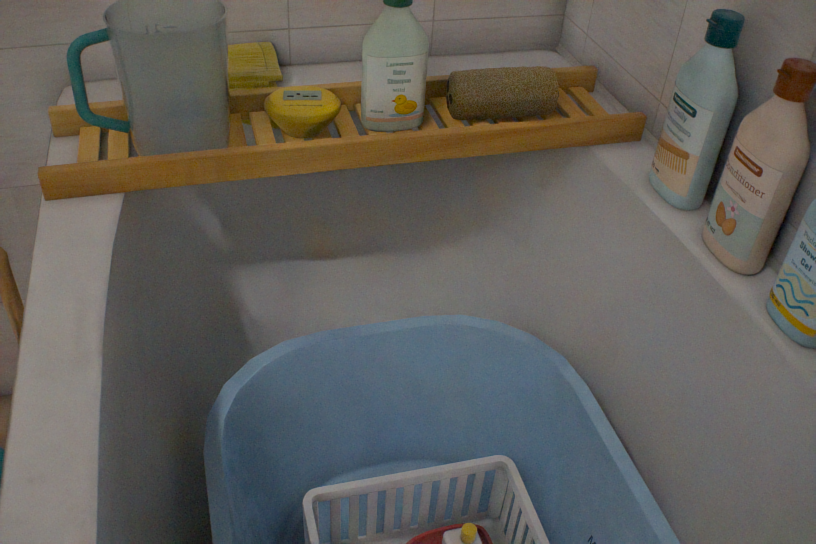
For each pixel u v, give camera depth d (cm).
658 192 85.3
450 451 106.5
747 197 71.2
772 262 76.8
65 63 97.5
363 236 113.2
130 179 79.5
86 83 98.7
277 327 113.9
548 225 103.4
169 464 85.2
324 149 83.6
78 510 51.6
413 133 86.2
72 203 78.4
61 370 61.0
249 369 90.8
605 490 84.8
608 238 92.3
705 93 75.5
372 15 104.8
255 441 91.6
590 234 95.5
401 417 103.9
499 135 88.6
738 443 74.1
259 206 106.2
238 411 88.2
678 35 87.1
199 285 103.5
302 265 112.4
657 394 86.5
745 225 72.3
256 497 90.8
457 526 95.9
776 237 76.1
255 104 92.3
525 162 103.9
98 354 63.1
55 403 58.4
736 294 73.5
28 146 103.0
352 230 112.3
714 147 78.4
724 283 74.9
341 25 104.5
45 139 103.1
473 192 111.2
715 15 72.9
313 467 101.4
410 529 97.3
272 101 85.8
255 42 102.7
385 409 102.6
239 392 88.6
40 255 71.8
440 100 97.7
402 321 98.6
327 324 116.2
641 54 94.8
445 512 101.7
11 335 121.4
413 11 106.0
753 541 73.0
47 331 64.3
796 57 70.2
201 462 98.8
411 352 99.5
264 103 86.7
